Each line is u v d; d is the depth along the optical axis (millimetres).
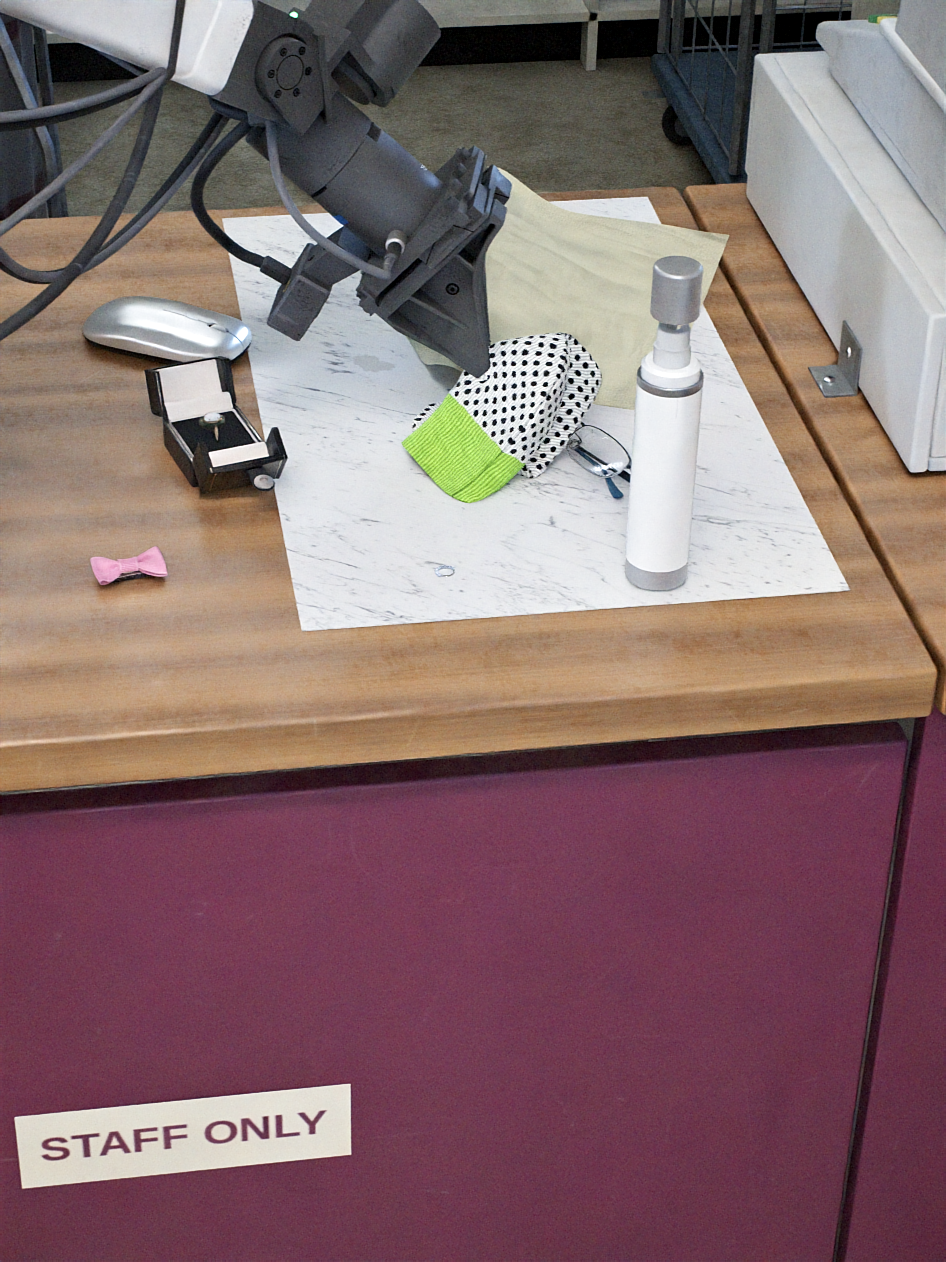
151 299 1709
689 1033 1573
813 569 1495
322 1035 1525
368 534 1517
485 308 1551
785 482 1575
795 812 1487
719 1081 1601
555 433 1577
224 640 1426
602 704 1392
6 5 1274
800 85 1802
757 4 4508
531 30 4518
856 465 1597
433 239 1481
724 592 1473
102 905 1443
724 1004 1564
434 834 1453
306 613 1447
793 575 1489
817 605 1466
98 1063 1509
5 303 1755
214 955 1477
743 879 1509
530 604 1459
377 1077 1552
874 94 1694
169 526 1523
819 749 1464
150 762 1365
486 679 1400
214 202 4046
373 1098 1561
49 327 1727
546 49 4543
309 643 1425
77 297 1764
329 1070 1542
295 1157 1578
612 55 4569
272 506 1543
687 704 1401
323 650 1419
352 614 1447
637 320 1747
